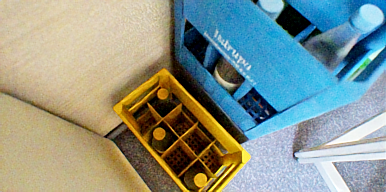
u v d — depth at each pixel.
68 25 0.298
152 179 0.749
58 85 0.377
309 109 0.271
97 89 0.476
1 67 0.276
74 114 0.489
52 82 0.361
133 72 0.532
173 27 0.501
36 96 0.360
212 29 0.339
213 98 0.533
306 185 0.780
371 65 0.250
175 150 0.788
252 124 0.444
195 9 0.342
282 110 0.325
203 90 0.550
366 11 0.282
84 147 0.426
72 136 0.409
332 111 0.890
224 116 0.546
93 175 0.360
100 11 0.318
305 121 0.866
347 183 0.794
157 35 0.479
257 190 0.762
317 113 0.265
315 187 0.780
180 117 0.817
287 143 0.829
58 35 0.299
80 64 0.375
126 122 0.503
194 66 0.501
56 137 0.336
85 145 0.442
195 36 0.545
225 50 0.347
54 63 0.333
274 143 0.825
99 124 0.628
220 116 0.578
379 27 0.322
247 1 0.245
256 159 0.799
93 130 0.631
